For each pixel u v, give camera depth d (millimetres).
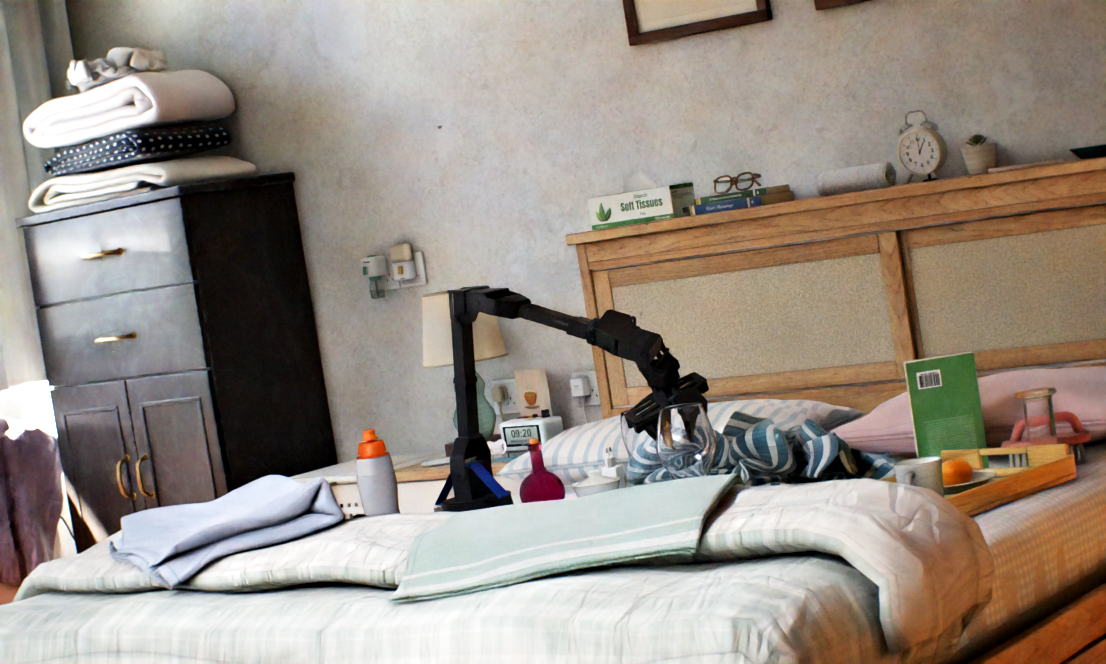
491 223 5642
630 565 3113
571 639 2905
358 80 5827
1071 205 4532
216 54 6104
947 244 4735
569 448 4708
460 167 5674
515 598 3013
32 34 6175
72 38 6426
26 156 6245
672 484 3305
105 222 5833
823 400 4931
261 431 5819
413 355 5845
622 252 5181
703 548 3052
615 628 2869
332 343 6000
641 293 5176
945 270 4746
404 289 5832
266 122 6030
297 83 5949
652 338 3827
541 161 5529
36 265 6013
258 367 5832
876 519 2999
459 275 5723
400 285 5830
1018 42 4765
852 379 4888
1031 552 3508
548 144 5510
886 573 2927
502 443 5457
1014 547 3474
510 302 3898
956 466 3778
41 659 3512
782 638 2780
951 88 4872
